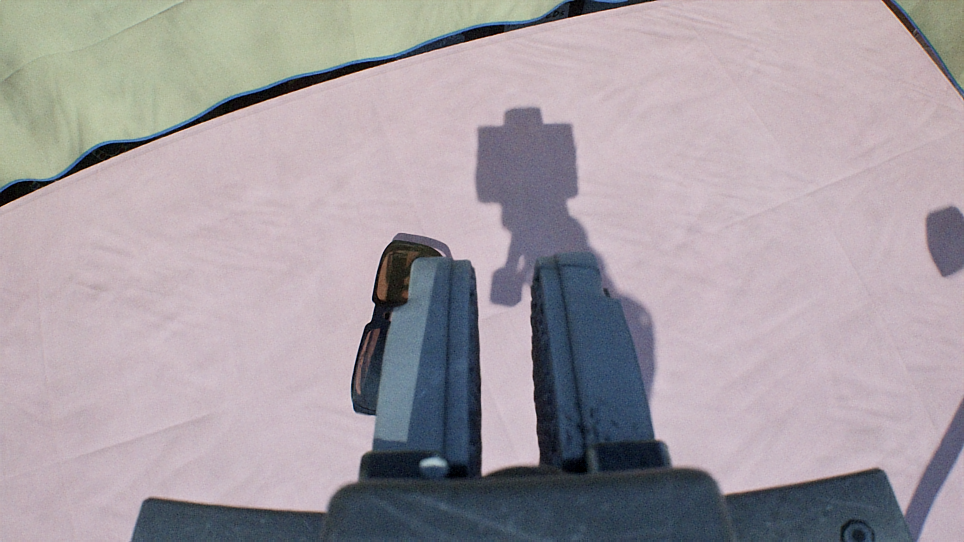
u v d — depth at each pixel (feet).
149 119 1.817
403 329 0.313
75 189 1.795
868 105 2.131
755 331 1.701
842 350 1.684
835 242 1.846
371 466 0.246
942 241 1.879
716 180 1.918
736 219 1.859
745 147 1.985
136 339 1.596
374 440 0.263
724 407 1.601
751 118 2.044
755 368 1.652
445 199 1.835
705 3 2.297
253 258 1.724
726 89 2.094
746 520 0.200
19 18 1.303
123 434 1.476
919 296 1.777
